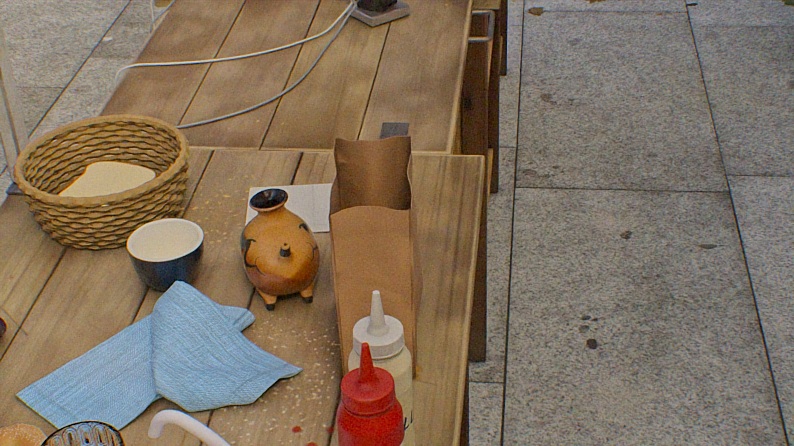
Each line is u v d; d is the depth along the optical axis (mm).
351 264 1231
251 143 1779
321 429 1253
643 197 3266
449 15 2146
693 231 3118
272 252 1390
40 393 1315
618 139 3539
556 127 3615
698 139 3521
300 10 2192
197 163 1732
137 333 1397
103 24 4402
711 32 4138
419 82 1927
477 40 2084
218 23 2156
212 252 1538
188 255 1427
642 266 2997
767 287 2904
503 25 3820
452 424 1252
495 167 3268
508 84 3867
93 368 1345
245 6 2217
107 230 1519
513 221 3199
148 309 1441
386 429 1042
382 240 1217
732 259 3007
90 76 4038
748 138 3513
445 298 1436
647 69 3919
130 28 4364
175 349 1336
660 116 3647
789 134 3524
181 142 1598
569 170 3401
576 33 4175
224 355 1346
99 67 4095
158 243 1497
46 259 1539
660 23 4218
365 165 1328
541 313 2852
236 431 1256
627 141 3527
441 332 1382
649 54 4012
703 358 2692
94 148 1682
